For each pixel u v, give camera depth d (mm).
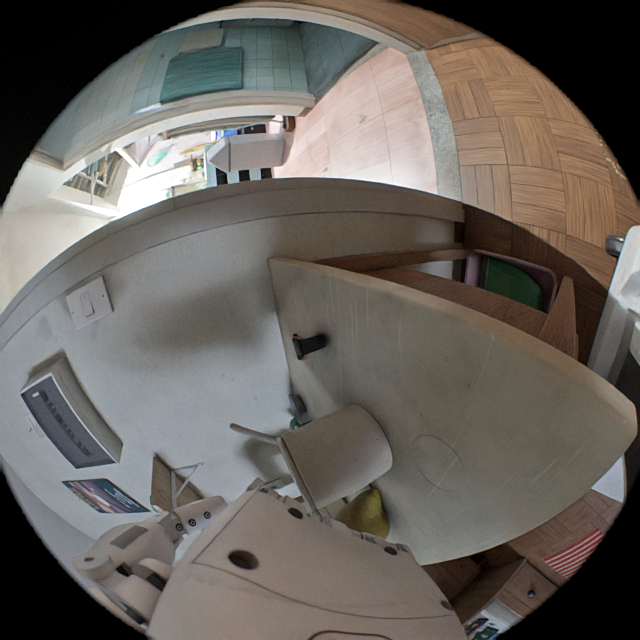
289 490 789
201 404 456
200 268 349
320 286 209
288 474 727
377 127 717
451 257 562
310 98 908
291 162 1687
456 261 680
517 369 60
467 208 577
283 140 1595
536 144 190
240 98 739
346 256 434
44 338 182
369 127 756
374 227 477
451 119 398
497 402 71
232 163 1627
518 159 291
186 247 320
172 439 448
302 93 875
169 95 471
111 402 332
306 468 150
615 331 100
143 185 1882
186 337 385
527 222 387
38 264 519
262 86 785
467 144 422
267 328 463
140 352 343
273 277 386
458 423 95
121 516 426
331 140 1062
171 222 280
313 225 413
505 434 67
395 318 125
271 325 464
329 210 404
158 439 427
